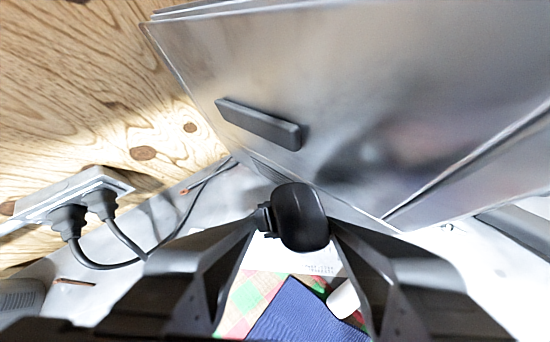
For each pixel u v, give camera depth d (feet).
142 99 0.792
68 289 0.805
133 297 0.174
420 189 0.292
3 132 0.601
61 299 0.779
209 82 0.514
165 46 0.523
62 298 0.782
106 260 0.878
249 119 0.453
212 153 1.258
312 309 0.623
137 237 0.946
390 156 0.279
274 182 0.943
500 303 0.585
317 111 0.310
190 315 0.188
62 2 0.519
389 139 0.256
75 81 0.632
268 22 0.240
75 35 0.570
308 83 0.275
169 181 1.173
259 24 0.252
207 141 1.165
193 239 0.252
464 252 0.698
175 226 0.962
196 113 0.995
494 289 0.611
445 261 0.188
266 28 0.249
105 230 1.006
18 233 0.814
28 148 0.662
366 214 0.506
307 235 0.356
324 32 0.203
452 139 0.200
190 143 1.092
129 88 0.739
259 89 0.375
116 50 0.648
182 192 1.085
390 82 0.197
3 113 0.576
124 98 0.750
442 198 0.275
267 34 0.256
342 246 0.338
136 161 0.950
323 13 0.189
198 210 1.015
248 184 1.103
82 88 0.653
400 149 0.257
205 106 0.716
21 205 0.698
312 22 0.203
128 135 0.847
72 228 0.664
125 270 0.831
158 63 0.748
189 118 0.987
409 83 0.186
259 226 0.378
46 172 0.740
